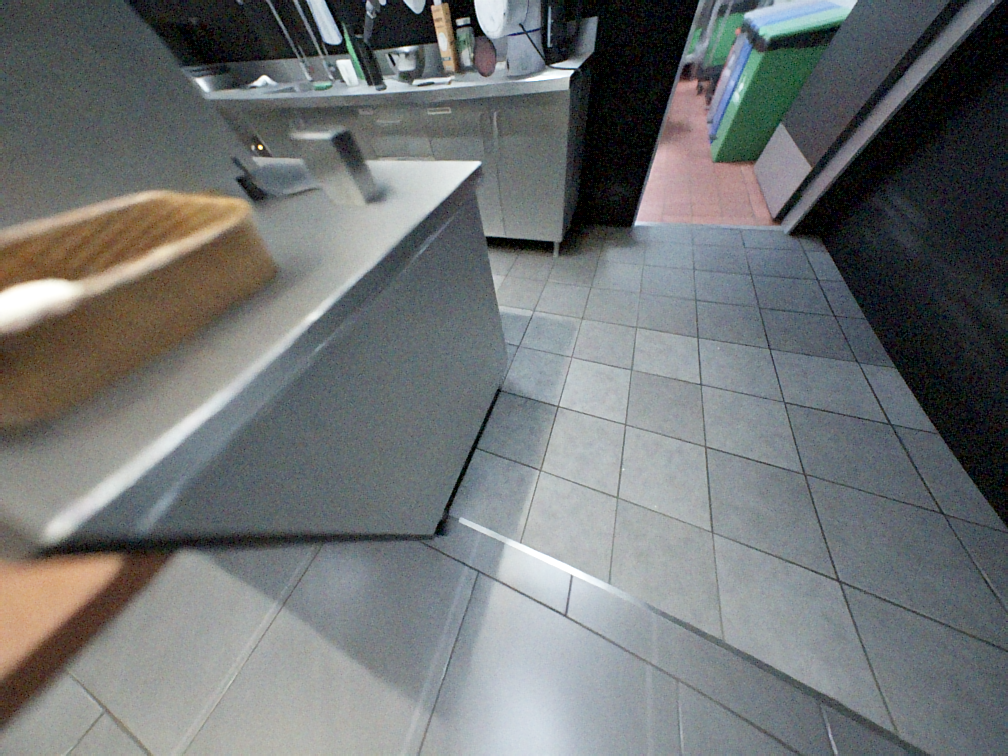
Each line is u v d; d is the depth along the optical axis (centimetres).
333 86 169.2
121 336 26.8
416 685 73.7
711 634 73.1
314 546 96.2
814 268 151.8
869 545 80.9
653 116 150.8
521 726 67.8
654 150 161.2
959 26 115.1
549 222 163.9
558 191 147.9
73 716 81.0
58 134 38.9
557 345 139.4
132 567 23.6
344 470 41.9
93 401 27.2
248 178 56.1
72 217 35.2
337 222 47.7
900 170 133.5
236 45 201.1
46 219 39.1
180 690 80.1
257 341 30.2
